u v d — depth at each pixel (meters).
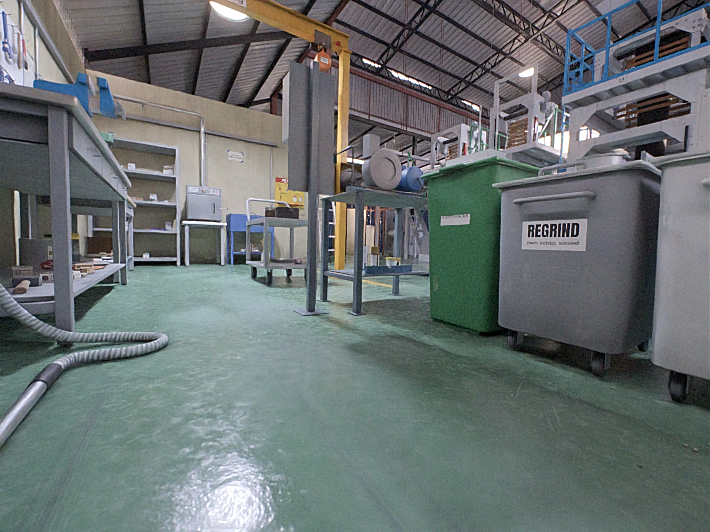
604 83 3.942
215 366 0.971
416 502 0.474
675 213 0.768
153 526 0.420
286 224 3.020
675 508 0.469
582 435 0.655
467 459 0.573
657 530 0.431
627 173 0.853
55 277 1.066
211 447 0.588
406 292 2.632
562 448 0.610
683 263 0.758
